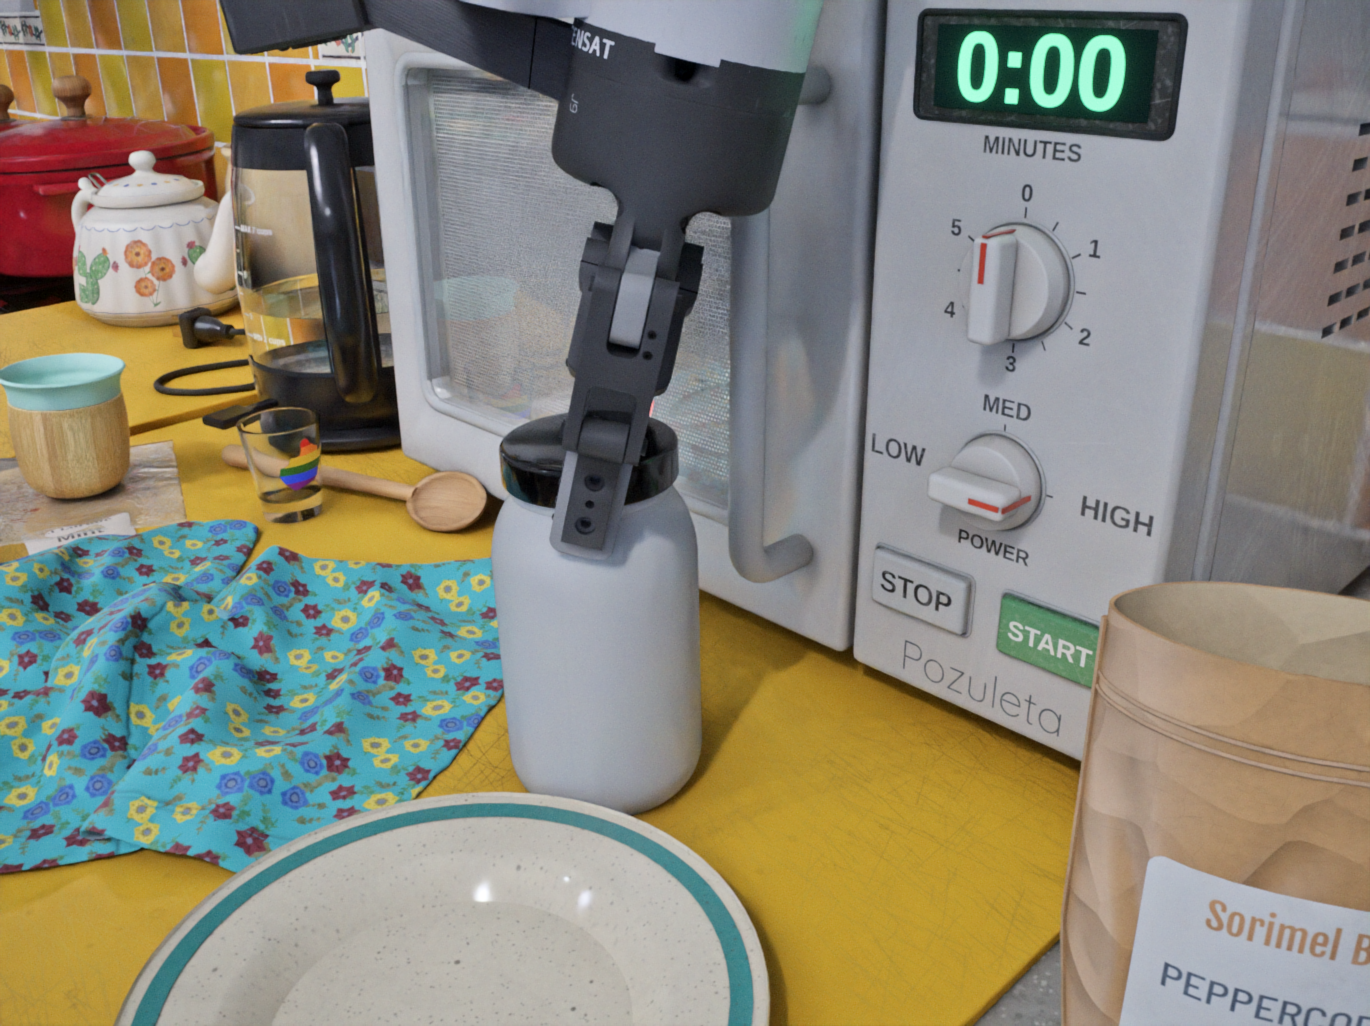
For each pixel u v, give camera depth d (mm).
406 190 696
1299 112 403
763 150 377
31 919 428
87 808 480
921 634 513
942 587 492
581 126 373
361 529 727
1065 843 455
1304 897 280
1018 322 426
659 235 375
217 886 443
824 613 549
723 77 357
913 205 457
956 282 453
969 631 493
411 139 686
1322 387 497
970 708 505
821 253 494
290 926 401
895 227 466
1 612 588
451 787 495
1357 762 263
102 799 483
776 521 555
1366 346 525
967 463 458
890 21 442
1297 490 510
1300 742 266
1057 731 476
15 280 1484
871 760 506
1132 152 391
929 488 457
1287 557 525
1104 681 298
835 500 526
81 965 407
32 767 502
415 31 375
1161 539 423
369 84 696
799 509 543
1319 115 417
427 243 712
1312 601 298
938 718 533
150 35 1661
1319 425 507
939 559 495
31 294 1448
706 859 452
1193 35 367
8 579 605
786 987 394
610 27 359
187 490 789
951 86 431
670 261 376
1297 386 474
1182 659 276
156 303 1120
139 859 457
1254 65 369
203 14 1529
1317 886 277
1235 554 476
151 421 900
